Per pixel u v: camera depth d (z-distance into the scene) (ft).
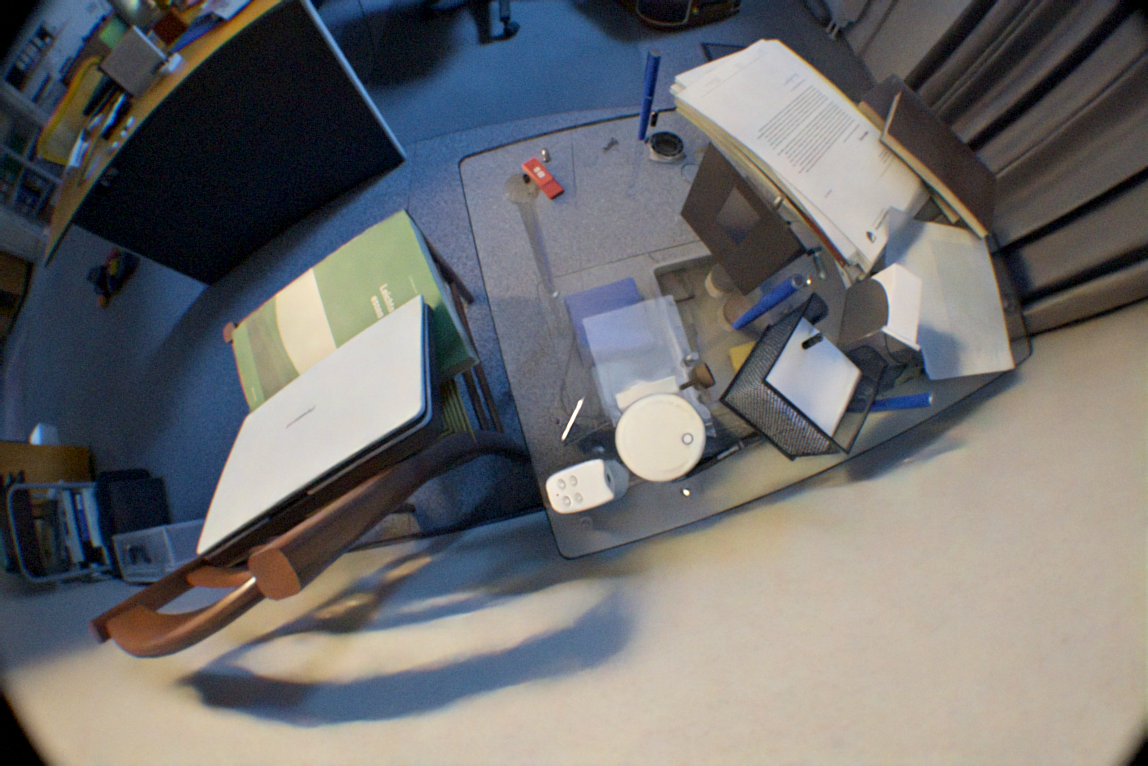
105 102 1.368
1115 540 0.245
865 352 1.059
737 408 1.230
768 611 0.793
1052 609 0.278
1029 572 0.396
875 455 1.604
